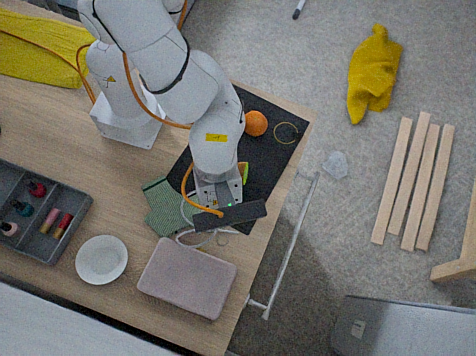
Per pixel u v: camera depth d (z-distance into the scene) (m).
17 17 1.072
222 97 0.651
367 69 1.979
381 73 1.974
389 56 2.007
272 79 1.977
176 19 0.704
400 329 0.899
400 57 2.100
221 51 2.010
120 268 0.846
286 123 1.028
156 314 0.837
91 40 1.066
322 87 1.986
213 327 0.837
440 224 1.777
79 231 0.884
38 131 0.962
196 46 2.007
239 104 0.672
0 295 0.621
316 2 2.186
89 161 0.946
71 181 0.924
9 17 1.069
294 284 1.623
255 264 0.893
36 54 1.036
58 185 0.889
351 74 2.023
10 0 1.094
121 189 0.928
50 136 0.960
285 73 1.997
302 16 2.141
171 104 0.569
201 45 2.012
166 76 0.543
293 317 1.576
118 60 0.742
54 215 0.872
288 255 1.011
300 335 1.554
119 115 0.894
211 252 0.894
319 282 1.635
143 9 0.490
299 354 1.529
